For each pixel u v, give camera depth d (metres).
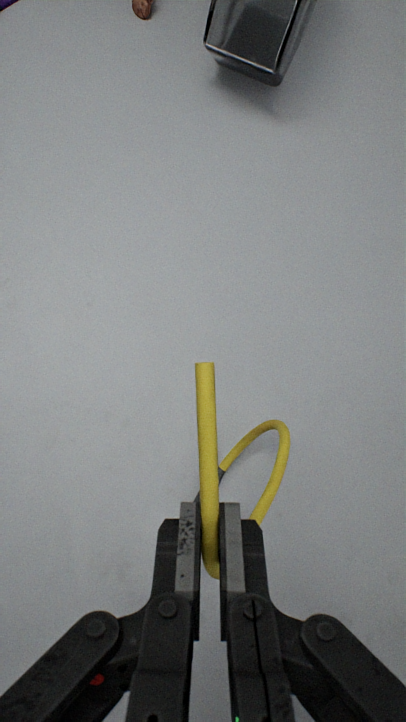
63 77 0.438
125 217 0.417
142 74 0.440
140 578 0.367
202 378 0.171
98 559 0.369
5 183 0.419
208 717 0.352
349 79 0.444
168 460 0.383
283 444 0.300
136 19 0.450
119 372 0.394
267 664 0.136
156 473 0.381
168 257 0.411
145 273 0.408
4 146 0.425
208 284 0.408
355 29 0.453
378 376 0.398
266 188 0.424
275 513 0.378
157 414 0.389
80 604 0.363
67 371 0.393
